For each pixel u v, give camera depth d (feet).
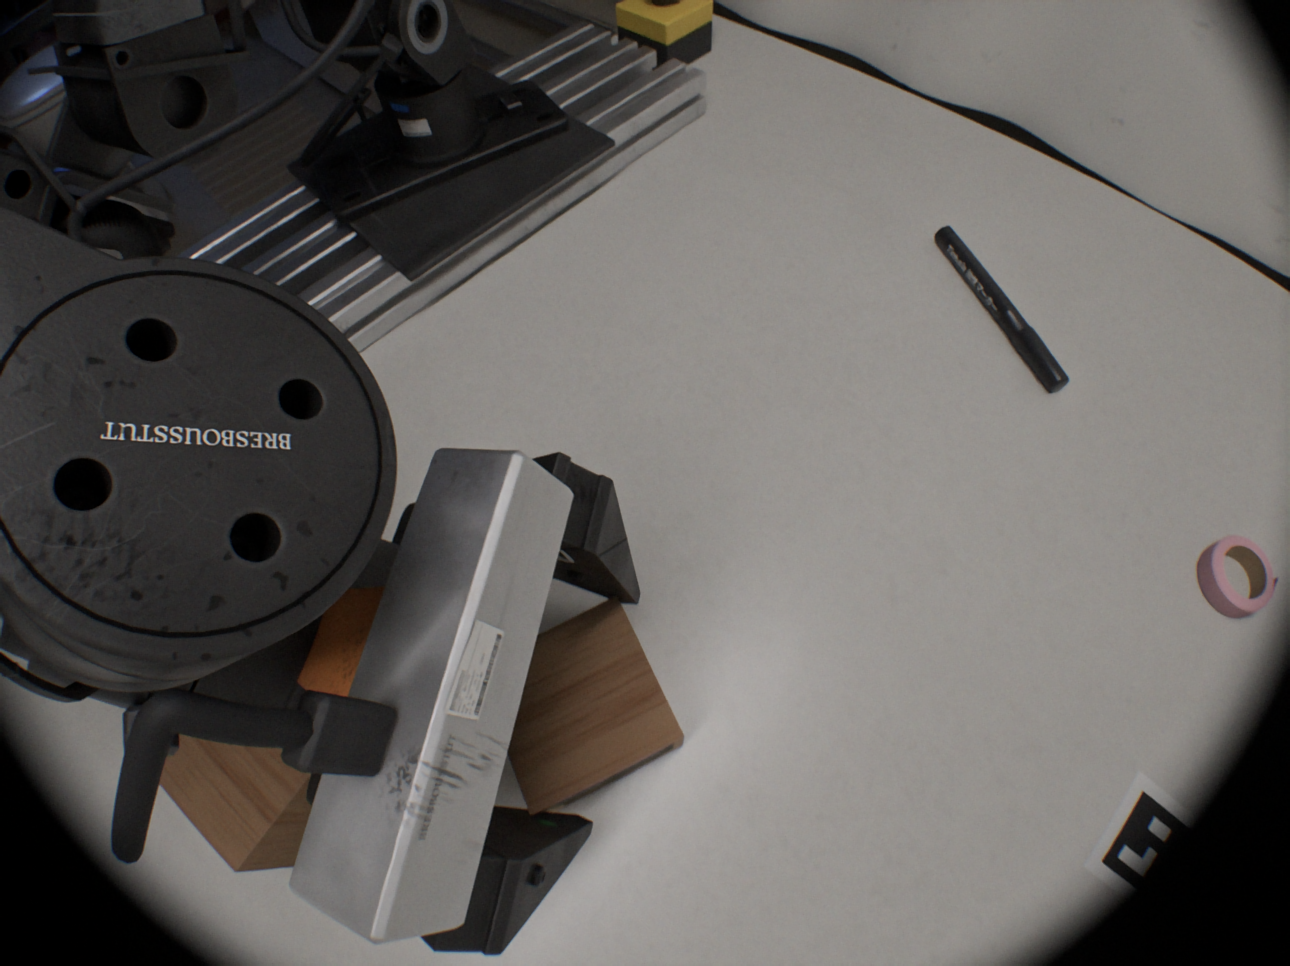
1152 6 1.260
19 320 0.236
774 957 0.760
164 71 0.805
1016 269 1.429
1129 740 0.865
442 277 1.460
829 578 1.060
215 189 6.201
